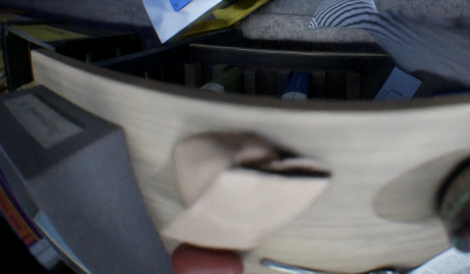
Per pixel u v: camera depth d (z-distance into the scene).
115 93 0.147
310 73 0.494
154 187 0.143
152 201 0.142
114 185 0.113
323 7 0.611
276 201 0.104
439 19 0.122
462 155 0.145
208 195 0.091
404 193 0.144
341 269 0.139
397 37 0.218
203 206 0.092
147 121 0.146
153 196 0.143
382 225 0.142
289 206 0.110
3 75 0.267
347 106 0.160
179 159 0.127
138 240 0.107
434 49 0.140
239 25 0.903
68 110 0.130
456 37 0.108
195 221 0.094
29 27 0.306
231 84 0.403
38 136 0.074
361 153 0.146
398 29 0.207
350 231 0.142
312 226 0.143
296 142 0.146
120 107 0.146
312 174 0.143
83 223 0.060
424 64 0.180
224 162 0.106
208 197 0.091
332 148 0.146
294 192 0.111
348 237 0.142
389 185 0.144
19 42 0.297
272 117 0.147
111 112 0.146
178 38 0.482
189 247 0.112
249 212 0.097
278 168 0.125
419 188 0.144
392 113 0.148
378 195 0.144
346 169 0.145
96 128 0.127
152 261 0.107
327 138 0.146
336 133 0.146
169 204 0.142
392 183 0.144
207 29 0.611
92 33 0.419
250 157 0.117
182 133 0.146
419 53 0.174
